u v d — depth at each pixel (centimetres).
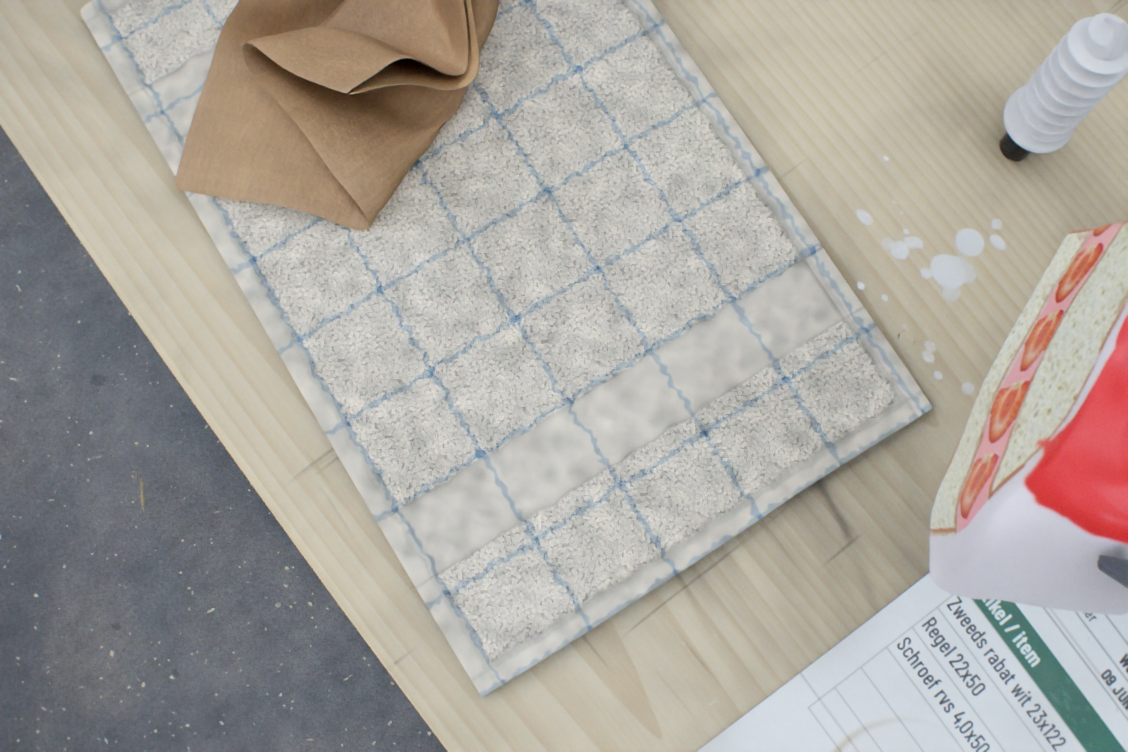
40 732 136.9
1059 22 57.9
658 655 51.6
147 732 137.1
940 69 57.3
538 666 51.5
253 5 53.9
